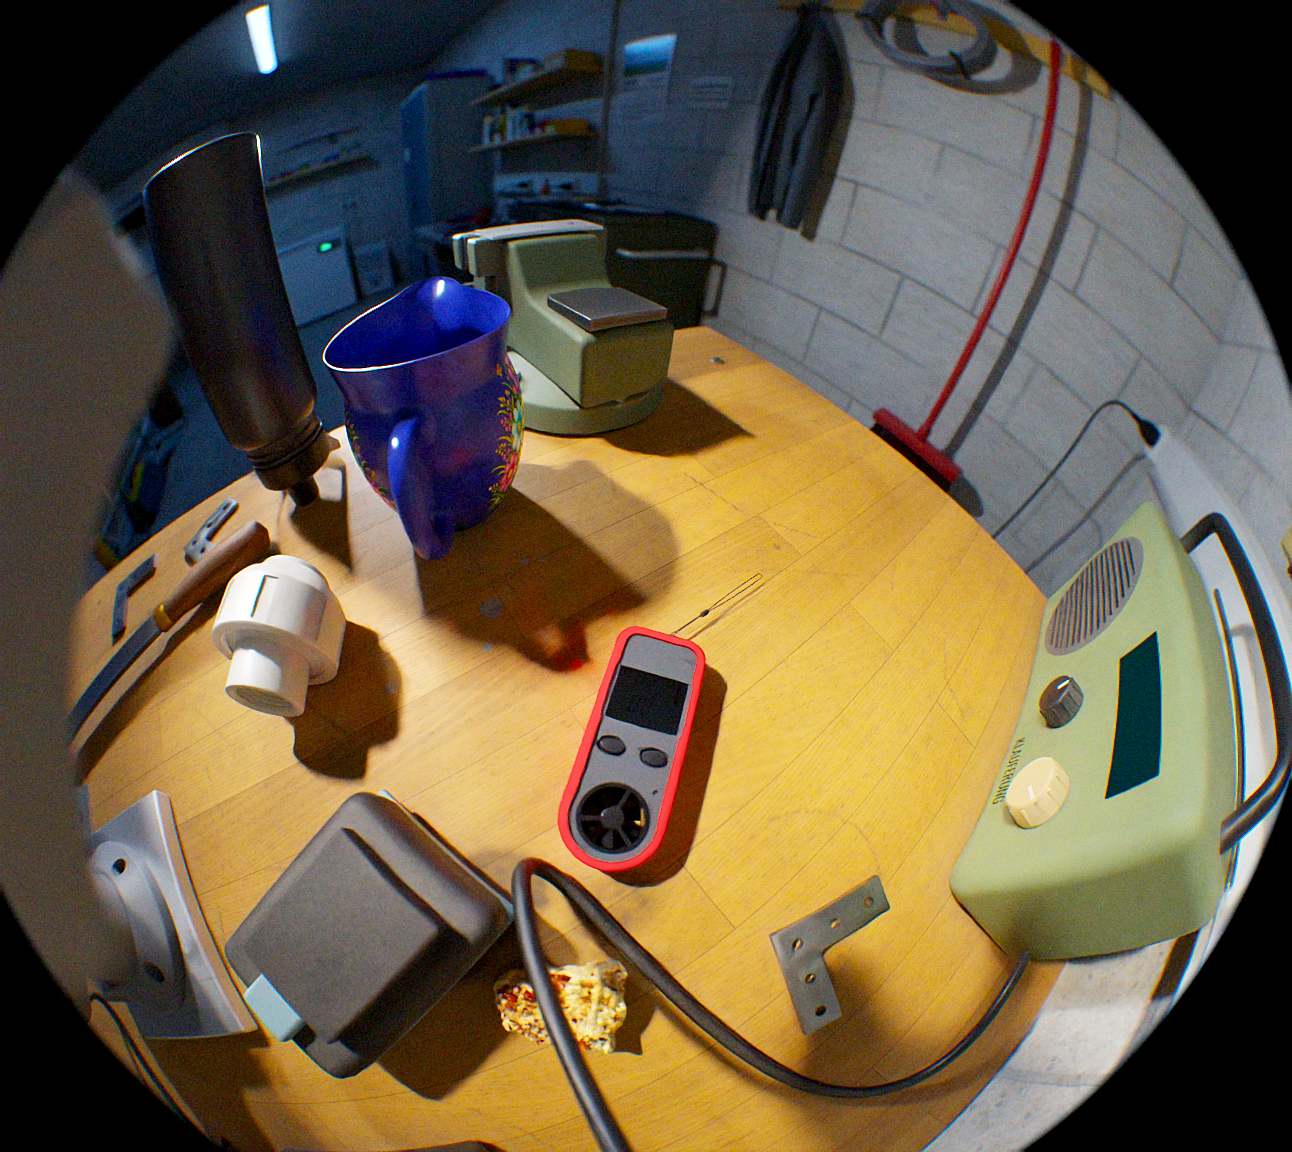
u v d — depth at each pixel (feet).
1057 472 1.988
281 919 0.254
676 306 4.067
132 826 0.299
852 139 1.801
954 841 0.492
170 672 0.532
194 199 0.202
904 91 1.109
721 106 2.345
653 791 0.523
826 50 1.134
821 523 0.899
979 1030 0.205
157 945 0.171
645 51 2.213
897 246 2.208
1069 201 0.772
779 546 0.844
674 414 1.100
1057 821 0.291
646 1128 0.226
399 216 9.383
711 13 1.374
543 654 0.666
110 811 0.311
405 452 0.455
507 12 2.394
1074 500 1.926
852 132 1.748
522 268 0.839
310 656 0.509
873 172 1.904
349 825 0.365
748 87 1.997
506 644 0.671
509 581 0.742
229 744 0.491
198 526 0.758
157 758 0.426
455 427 0.562
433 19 2.290
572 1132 0.216
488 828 0.502
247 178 0.262
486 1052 0.298
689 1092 0.272
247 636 0.438
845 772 0.577
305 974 0.223
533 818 0.518
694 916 0.449
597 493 0.890
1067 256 1.086
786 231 2.920
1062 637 0.583
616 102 3.087
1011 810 0.369
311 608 0.498
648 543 0.819
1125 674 0.315
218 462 5.239
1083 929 0.173
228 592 0.445
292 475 0.718
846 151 1.928
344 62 2.868
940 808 0.531
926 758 0.587
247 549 0.662
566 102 3.560
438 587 0.722
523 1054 0.304
